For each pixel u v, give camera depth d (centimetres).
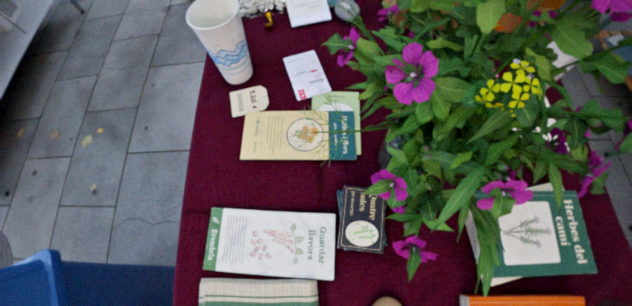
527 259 34.2
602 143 119.9
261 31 56.4
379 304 35.5
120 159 129.6
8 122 144.2
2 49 137.2
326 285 38.3
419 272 38.2
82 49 161.6
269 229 40.8
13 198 125.1
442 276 37.8
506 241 35.3
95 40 163.6
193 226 42.2
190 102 139.2
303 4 55.3
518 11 18.4
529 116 13.3
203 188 44.4
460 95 17.9
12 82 156.6
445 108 18.2
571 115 15.9
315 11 55.4
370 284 38.0
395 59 16.5
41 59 161.9
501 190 17.4
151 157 129.0
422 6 23.2
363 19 56.3
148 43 157.8
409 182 22.0
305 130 46.8
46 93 150.1
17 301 36.7
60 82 152.4
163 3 171.4
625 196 109.6
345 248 36.0
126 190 123.5
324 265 38.5
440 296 36.8
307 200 42.9
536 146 23.7
